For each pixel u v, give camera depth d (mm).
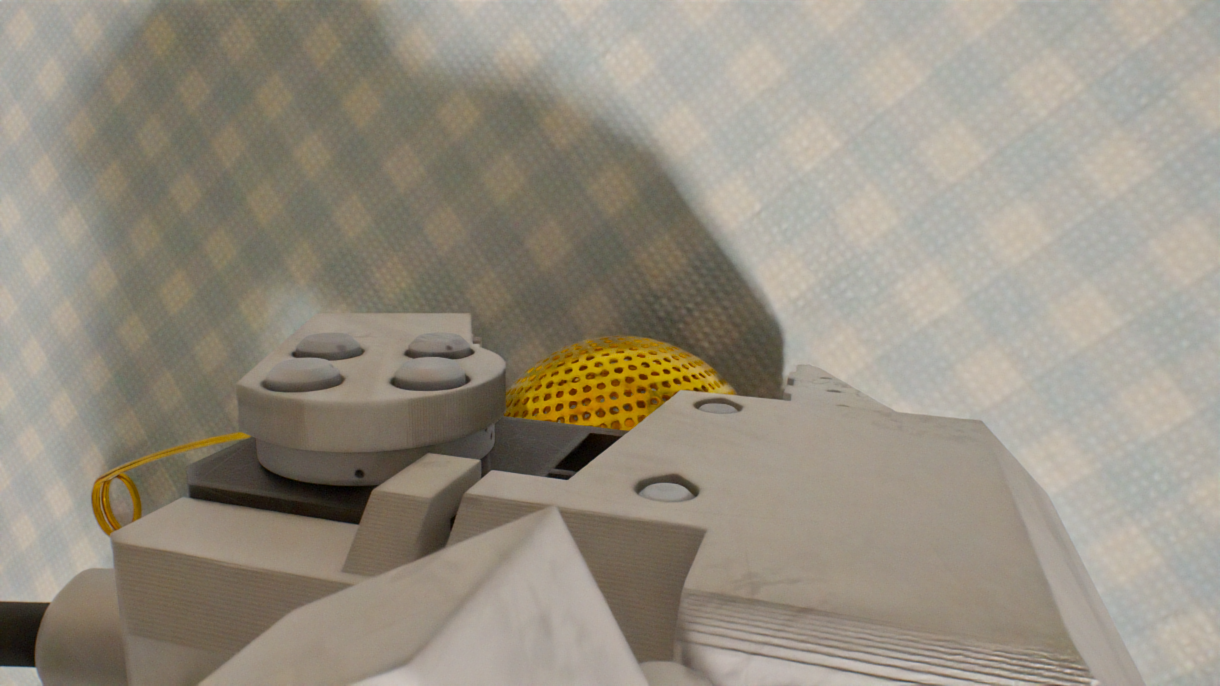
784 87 147
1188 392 126
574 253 163
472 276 171
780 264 148
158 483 204
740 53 149
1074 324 132
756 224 150
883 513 55
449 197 171
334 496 65
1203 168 125
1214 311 124
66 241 210
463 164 170
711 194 152
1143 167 128
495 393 72
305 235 185
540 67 163
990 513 55
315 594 54
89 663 66
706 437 68
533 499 56
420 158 173
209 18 190
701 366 127
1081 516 132
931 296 139
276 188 187
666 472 61
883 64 141
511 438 79
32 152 213
